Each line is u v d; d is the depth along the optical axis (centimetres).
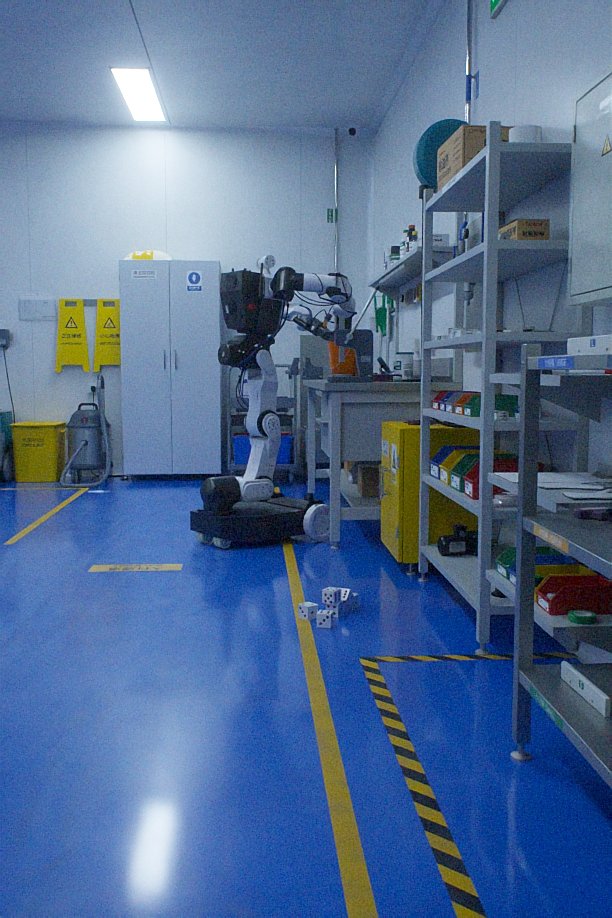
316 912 141.2
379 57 550.2
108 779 187.1
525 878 150.7
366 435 428.6
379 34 512.6
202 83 600.0
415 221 540.6
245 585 356.3
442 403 333.9
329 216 721.2
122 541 448.2
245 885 148.6
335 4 470.6
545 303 302.5
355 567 388.9
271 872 152.5
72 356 713.1
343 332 425.6
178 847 160.4
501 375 240.1
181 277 674.3
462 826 167.9
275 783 185.3
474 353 399.4
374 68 570.2
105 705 228.5
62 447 709.0
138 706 227.8
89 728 213.8
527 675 190.3
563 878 150.7
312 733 210.9
